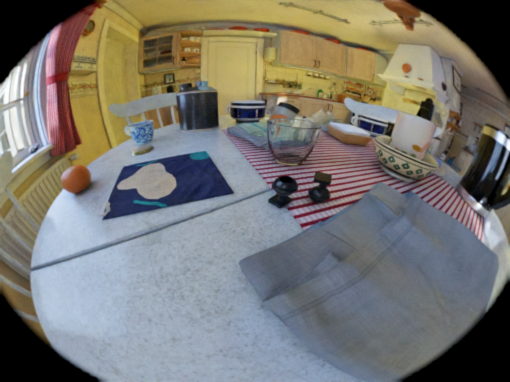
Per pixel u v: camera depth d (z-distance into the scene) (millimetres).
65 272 83
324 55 1647
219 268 124
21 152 266
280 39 1426
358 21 642
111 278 98
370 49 1477
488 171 105
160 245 139
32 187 331
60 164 548
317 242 135
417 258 102
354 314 67
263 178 242
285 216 179
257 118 552
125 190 209
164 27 1043
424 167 192
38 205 365
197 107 426
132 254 125
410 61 832
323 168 277
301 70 2083
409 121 190
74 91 527
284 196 183
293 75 2144
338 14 621
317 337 54
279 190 169
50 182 466
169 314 82
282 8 734
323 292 85
